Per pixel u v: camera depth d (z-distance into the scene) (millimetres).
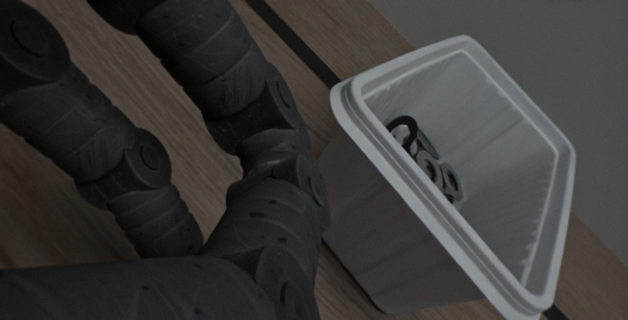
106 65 188
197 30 67
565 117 377
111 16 64
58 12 189
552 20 350
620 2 322
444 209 135
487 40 383
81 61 181
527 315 135
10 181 137
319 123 255
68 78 79
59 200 142
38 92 74
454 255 134
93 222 145
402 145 263
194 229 101
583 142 379
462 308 231
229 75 73
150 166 93
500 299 133
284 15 308
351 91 144
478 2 373
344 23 361
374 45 370
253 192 68
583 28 341
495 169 287
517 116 271
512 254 175
